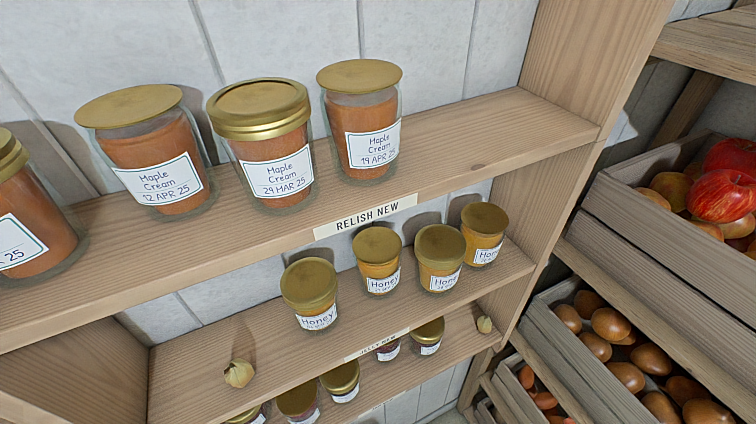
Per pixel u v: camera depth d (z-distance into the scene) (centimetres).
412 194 30.1
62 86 25.5
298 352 44.8
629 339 76.6
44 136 26.9
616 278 59.0
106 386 34.7
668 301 51.9
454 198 56.3
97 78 26.1
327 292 40.7
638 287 55.7
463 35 38.1
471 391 129.9
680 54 38.5
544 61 41.2
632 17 31.3
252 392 41.3
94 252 26.0
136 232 27.4
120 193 31.4
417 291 51.2
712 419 58.7
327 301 41.3
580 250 64.2
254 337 46.6
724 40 40.2
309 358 44.2
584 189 76.0
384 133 27.0
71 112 26.7
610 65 34.4
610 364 74.1
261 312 49.5
